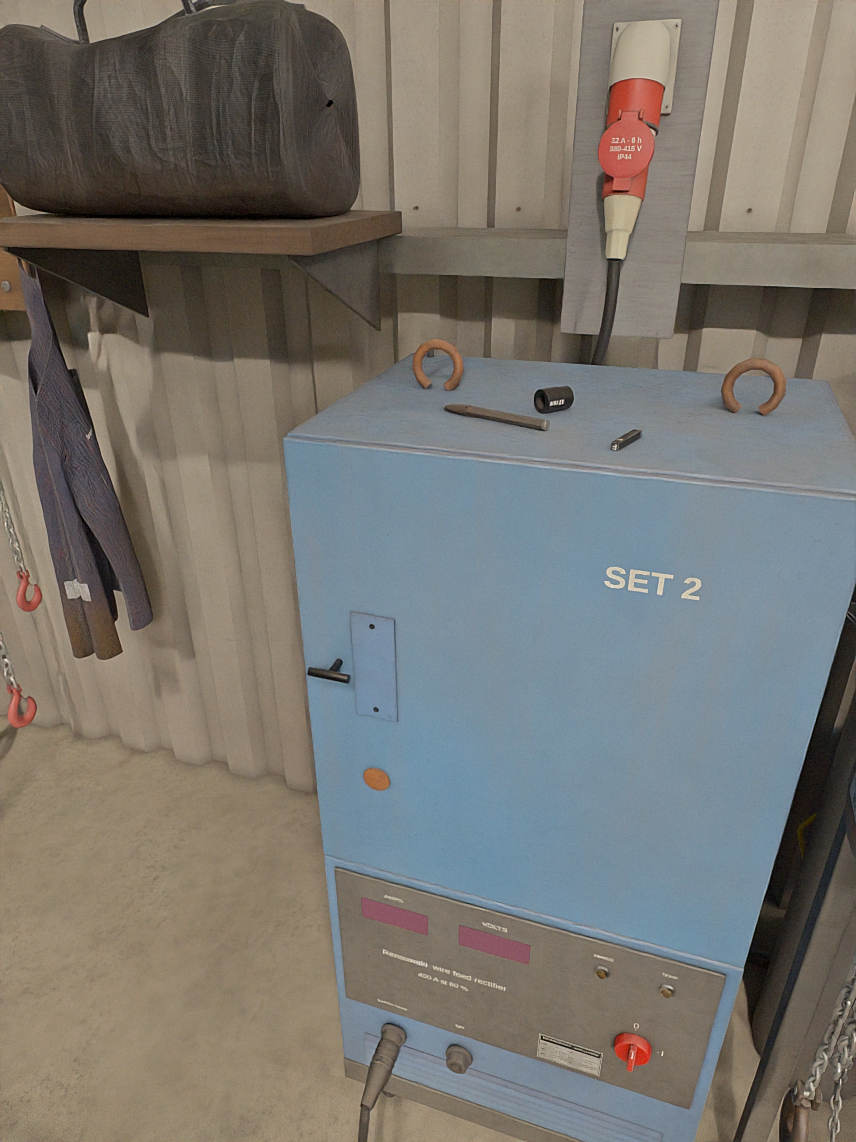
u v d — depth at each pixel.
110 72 1.058
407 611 0.952
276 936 1.940
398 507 0.889
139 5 1.499
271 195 1.083
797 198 1.334
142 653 2.395
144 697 2.464
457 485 0.852
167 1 1.517
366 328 1.685
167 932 1.954
